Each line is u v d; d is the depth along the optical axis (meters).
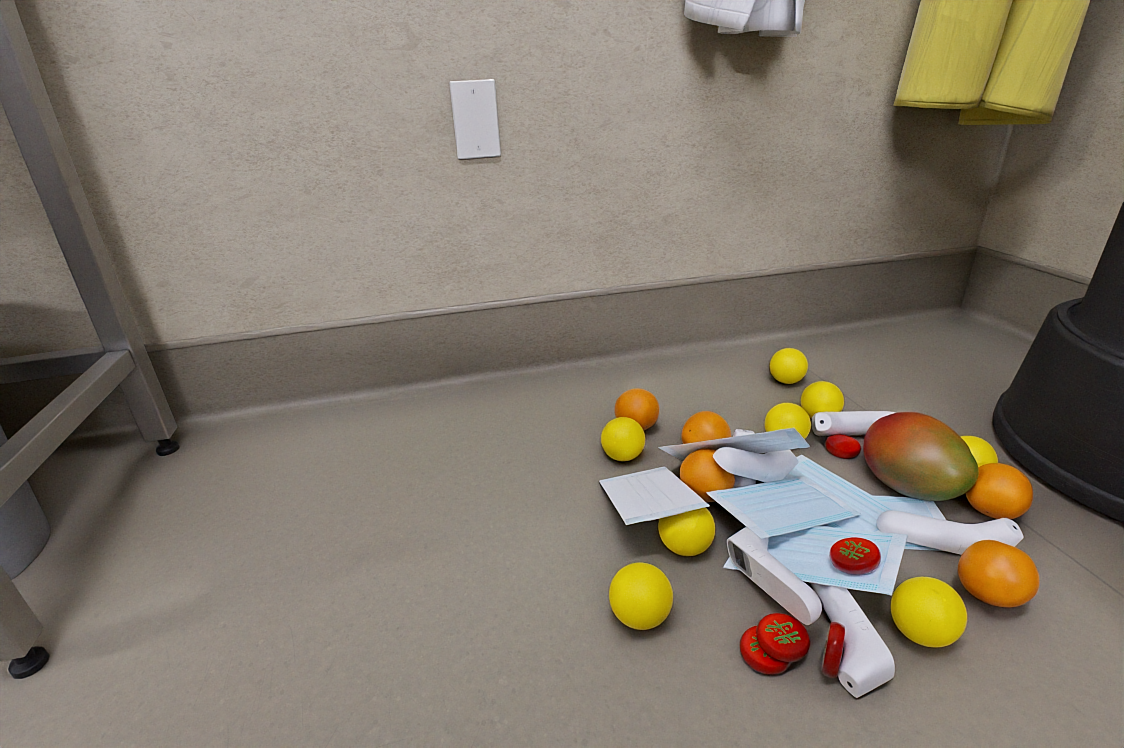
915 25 0.947
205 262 0.874
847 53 0.974
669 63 0.912
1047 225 1.081
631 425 0.803
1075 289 1.045
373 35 0.797
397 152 0.873
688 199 1.024
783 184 1.056
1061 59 0.850
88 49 0.721
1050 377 0.733
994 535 0.614
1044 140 1.060
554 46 0.860
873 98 1.023
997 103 0.906
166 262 0.859
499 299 1.021
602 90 0.906
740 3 0.783
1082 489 0.684
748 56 0.937
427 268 0.964
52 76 0.723
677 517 0.633
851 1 0.936
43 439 0.601
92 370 0.737
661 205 1.017
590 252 1.023
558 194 0.963
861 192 1.104
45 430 0.606
